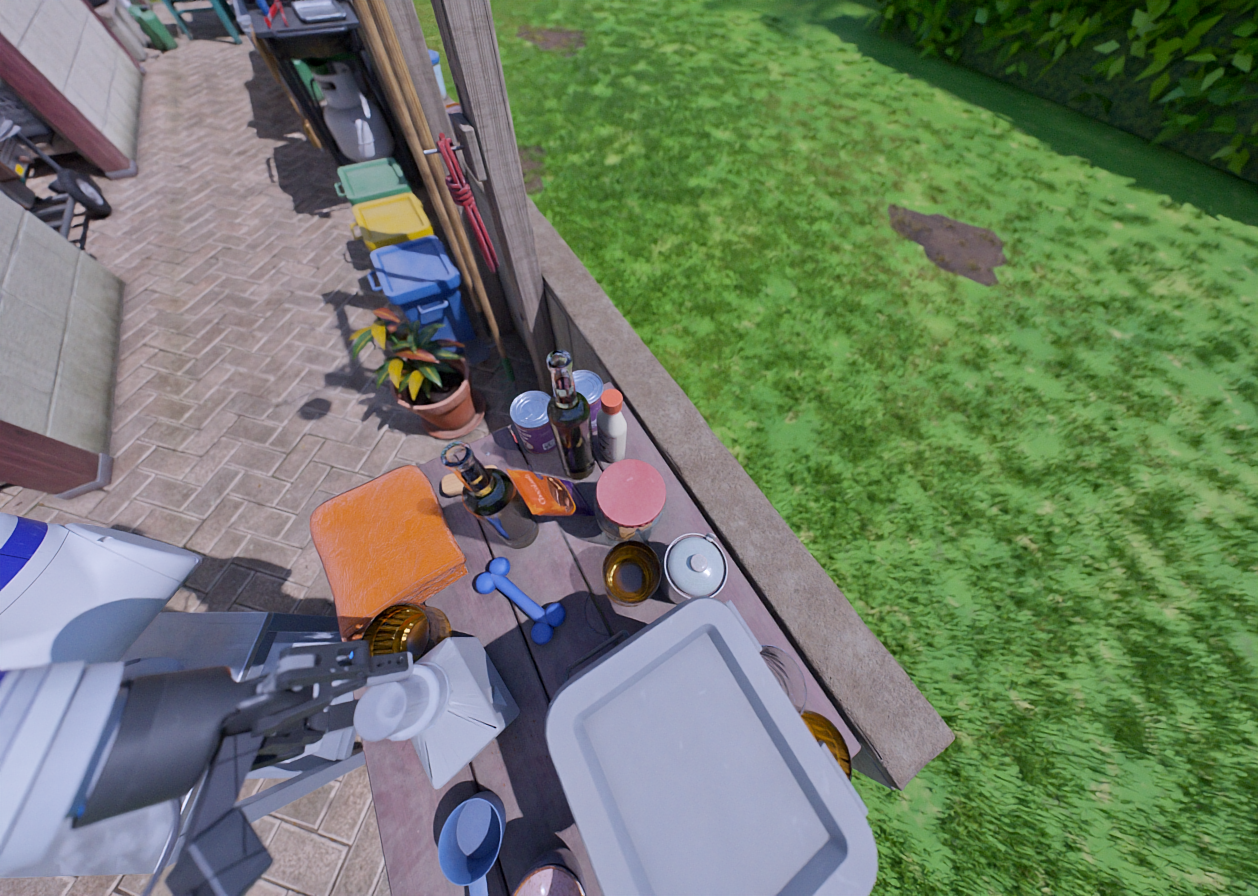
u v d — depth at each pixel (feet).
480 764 1.584
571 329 3.021
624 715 1.050
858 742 1.722
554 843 1.476
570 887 1.397
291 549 4.246
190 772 0.767
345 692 0.987
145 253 6.607
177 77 10.198
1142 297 7.245
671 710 1.061
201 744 0.778
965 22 12.914
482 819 1.494
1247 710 3.861
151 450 4.778
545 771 1.582
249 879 0.709
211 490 4.543
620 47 12.955
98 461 4.525
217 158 8.249
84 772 0.681
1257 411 5.922
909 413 5.571
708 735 1.036
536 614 1.800
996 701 3.786
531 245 2.810
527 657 1.784
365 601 1.741
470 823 1.487
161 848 1.818
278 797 2.437
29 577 1.500
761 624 1.900
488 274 5.052
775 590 1.962
